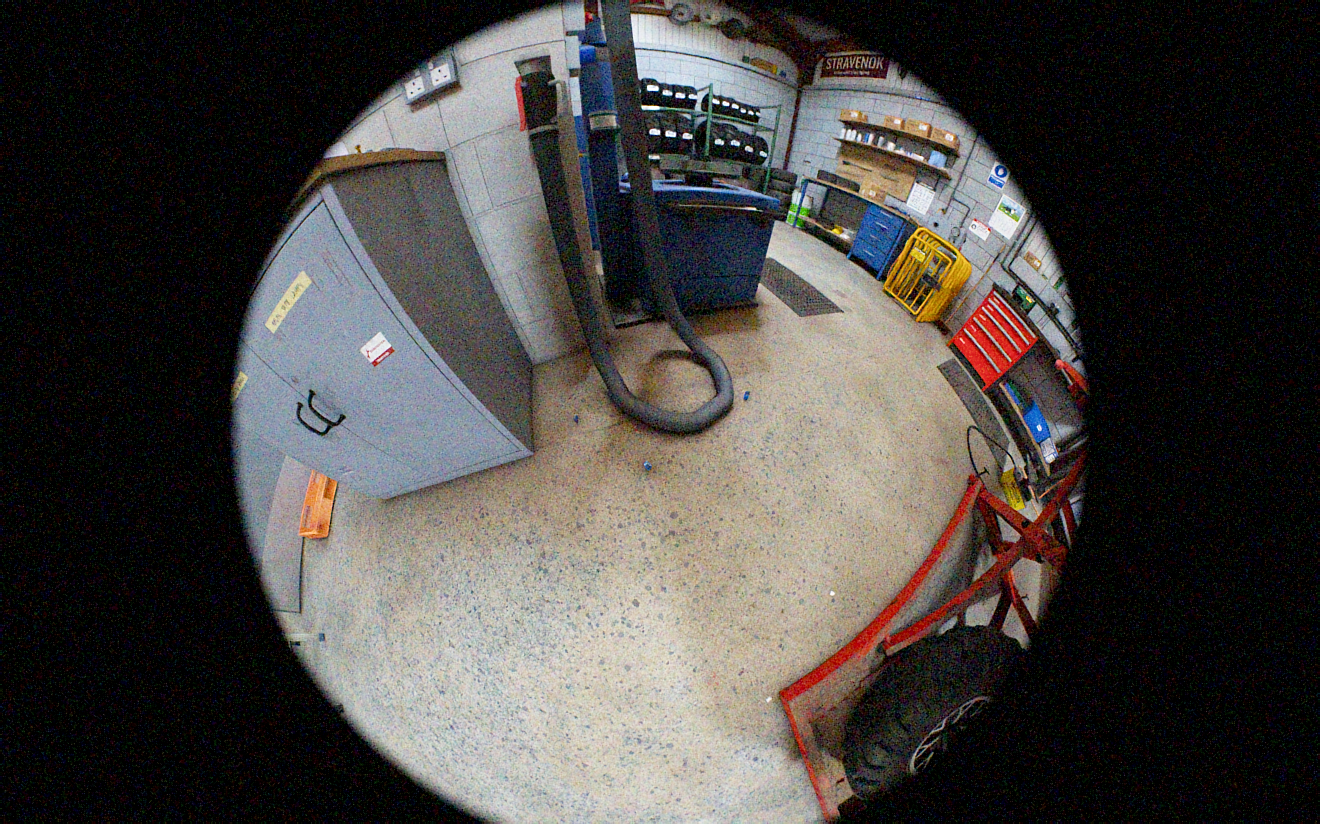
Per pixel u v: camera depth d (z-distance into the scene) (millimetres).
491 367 573
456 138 208
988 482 617
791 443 797
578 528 653
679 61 934
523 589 545
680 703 387
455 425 503
